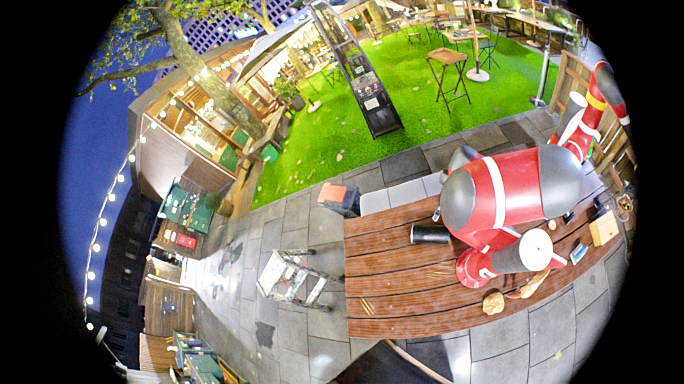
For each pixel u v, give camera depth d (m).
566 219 0.364
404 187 1.362
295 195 2.818
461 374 0.657
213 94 2.926
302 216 2.490
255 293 2.245
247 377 1.428
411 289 0.739
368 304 0.804
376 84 1.768
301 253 1.747
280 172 3.504
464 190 0.171
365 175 2.245
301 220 2.462
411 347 1.033
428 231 0.750
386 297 0.780
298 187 2.895
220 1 2.377
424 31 4.077
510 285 0.473
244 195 4.047
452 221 0.214
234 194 4.555
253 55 2.080
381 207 1.387
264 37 2.402
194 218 4.275
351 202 1.594
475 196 0.161
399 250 0.875
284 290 2.009
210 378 0.994
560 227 0.393
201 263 4.094
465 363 0.706
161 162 3.674
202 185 5.157
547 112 1.065
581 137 0.208
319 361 1.292
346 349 1.273
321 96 4.550
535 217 0.122
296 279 1.379
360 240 1.025
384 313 0.738
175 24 1.167
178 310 2.774
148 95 1.939
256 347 1.710
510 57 1.719
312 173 2.862
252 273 2.497
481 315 0.489
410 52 3.520
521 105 1.366
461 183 0.177
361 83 1.853
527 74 1.397
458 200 0.180
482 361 0.631
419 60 3.095
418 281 0.742
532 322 0.546
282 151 3.973
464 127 1.780
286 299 1.301
